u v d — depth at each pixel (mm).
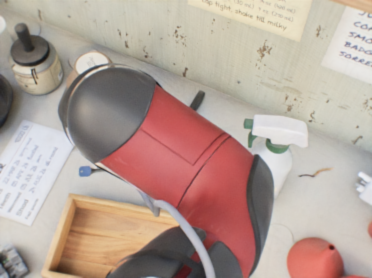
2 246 848
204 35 898
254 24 815
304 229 867
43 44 961
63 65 1060
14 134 965
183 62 997
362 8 441
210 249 302
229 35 867
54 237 803
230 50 898
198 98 996
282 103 955
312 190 907
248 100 999
